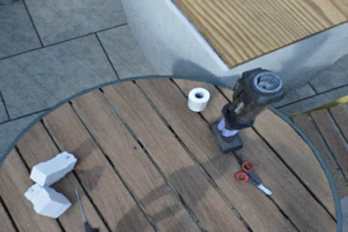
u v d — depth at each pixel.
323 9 0.735
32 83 1.522
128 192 0.629
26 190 0.631
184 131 0.677
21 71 1.547
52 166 0.588
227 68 0.700
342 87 1.509
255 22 0.722
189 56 0.872
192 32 0.738
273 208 0.616
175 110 0.695
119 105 0.700
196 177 0.639
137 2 1.037
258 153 0.658
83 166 0.649
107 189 0.631
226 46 0.698
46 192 0.572
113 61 1.567
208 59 0.744
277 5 0.740
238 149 0.645
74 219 0.609
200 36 0.733
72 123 0.684
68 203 0.592
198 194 0.626
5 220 0.609
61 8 1.693
